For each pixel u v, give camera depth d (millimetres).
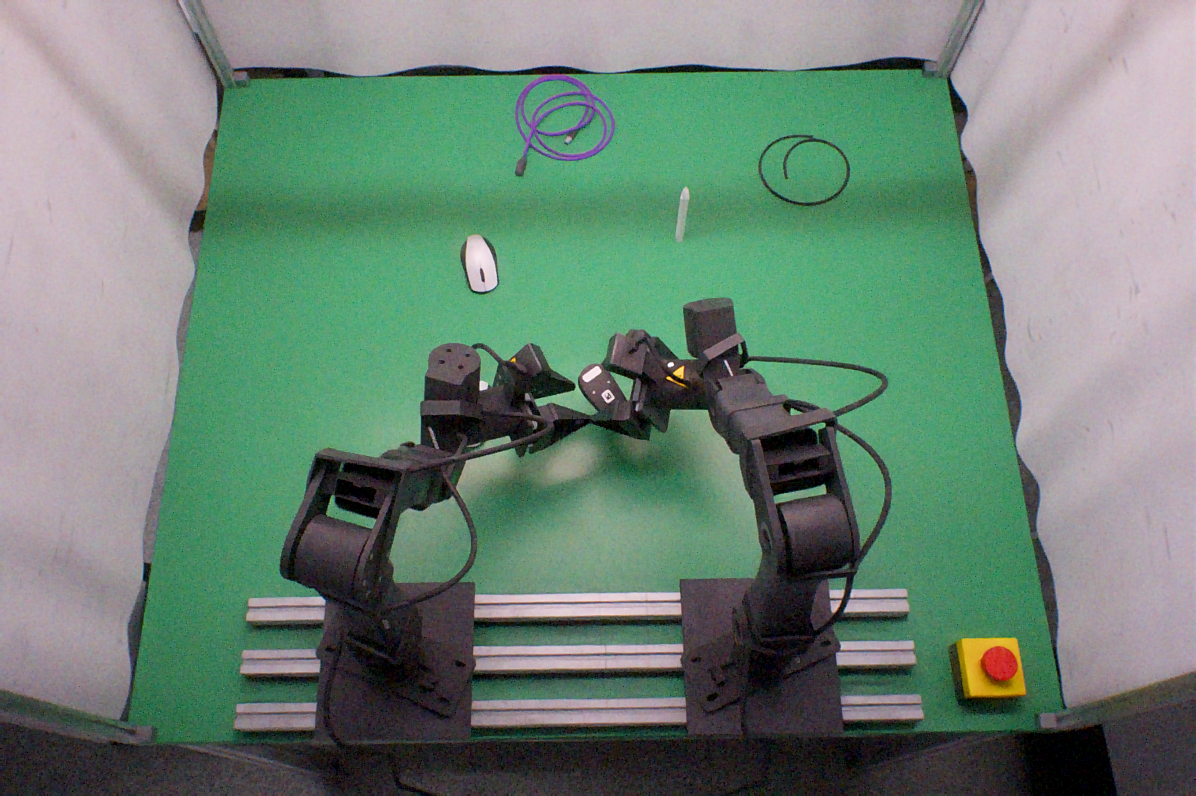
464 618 1303
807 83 1672
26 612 1086
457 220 1575
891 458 1422
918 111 1649
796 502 945
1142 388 1133
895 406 1452
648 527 1386
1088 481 1241
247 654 1293
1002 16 1493
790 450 971
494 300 1521
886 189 1592
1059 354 1332
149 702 1301
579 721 1260
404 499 1014
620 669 1289
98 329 1238
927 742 1642
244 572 1365
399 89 1672
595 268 1541
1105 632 1195
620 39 1616
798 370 1474
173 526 1390
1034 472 1405
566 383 1340
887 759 1865
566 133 1636
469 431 1233
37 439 1122
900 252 1548
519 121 1646
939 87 1667
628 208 1581
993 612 1339
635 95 1664
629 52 1646
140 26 1391
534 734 1283
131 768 2141
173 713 1296
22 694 1076
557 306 1516
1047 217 1358
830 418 958
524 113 1647
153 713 1296
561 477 1414
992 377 1468
